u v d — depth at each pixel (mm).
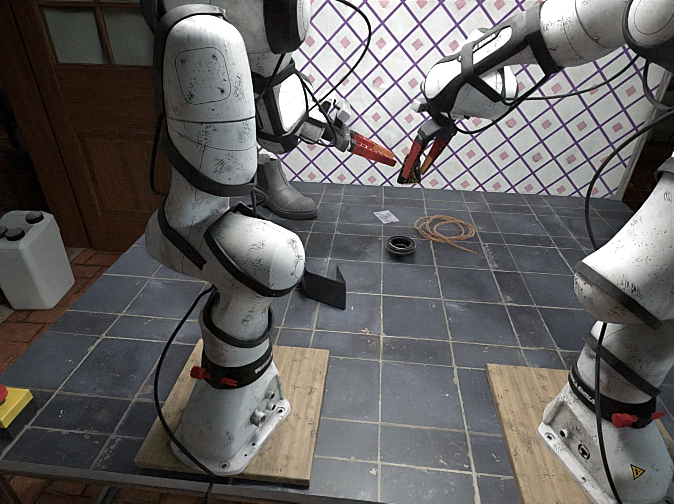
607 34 570
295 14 516
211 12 489
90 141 2367
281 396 786
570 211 1583
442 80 778
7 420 729
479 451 742
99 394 832
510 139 1613
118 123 2281
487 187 1721
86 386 848
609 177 1651
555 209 1595
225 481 688
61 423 775
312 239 1369
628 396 635
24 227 2094
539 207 1608
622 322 546
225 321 632
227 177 532
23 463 712
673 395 854
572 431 702
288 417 773
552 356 941
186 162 518
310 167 1753
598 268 546
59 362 901
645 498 639
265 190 1525
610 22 555
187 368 869
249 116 526
